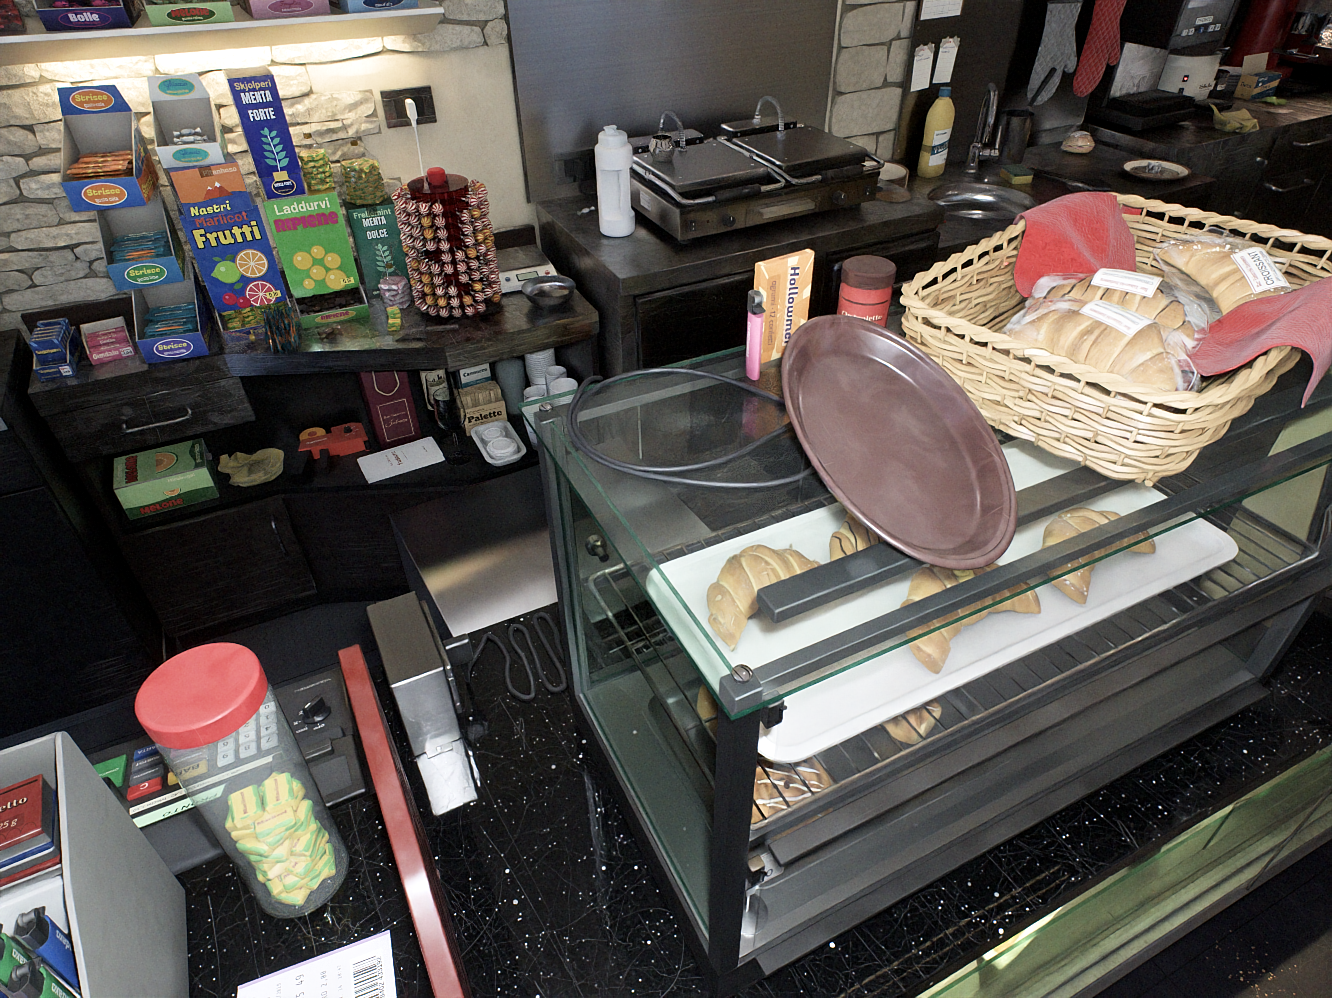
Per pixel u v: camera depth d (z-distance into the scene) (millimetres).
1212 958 1686
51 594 1873
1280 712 1017
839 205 2154
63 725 2138
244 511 2126
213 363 1892
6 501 1723
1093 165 2801
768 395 737
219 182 1763
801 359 630
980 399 691
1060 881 856
